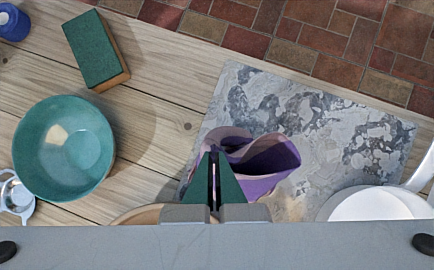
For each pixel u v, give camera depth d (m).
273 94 0.558
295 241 0.066
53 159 0.575
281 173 0.165
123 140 0.581
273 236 0.067
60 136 0.581
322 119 0.546
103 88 0.578
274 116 0.555
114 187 0.576
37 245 0.066
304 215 0.536
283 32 1.336
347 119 0.541
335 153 0.539
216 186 0.114
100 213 0.575
